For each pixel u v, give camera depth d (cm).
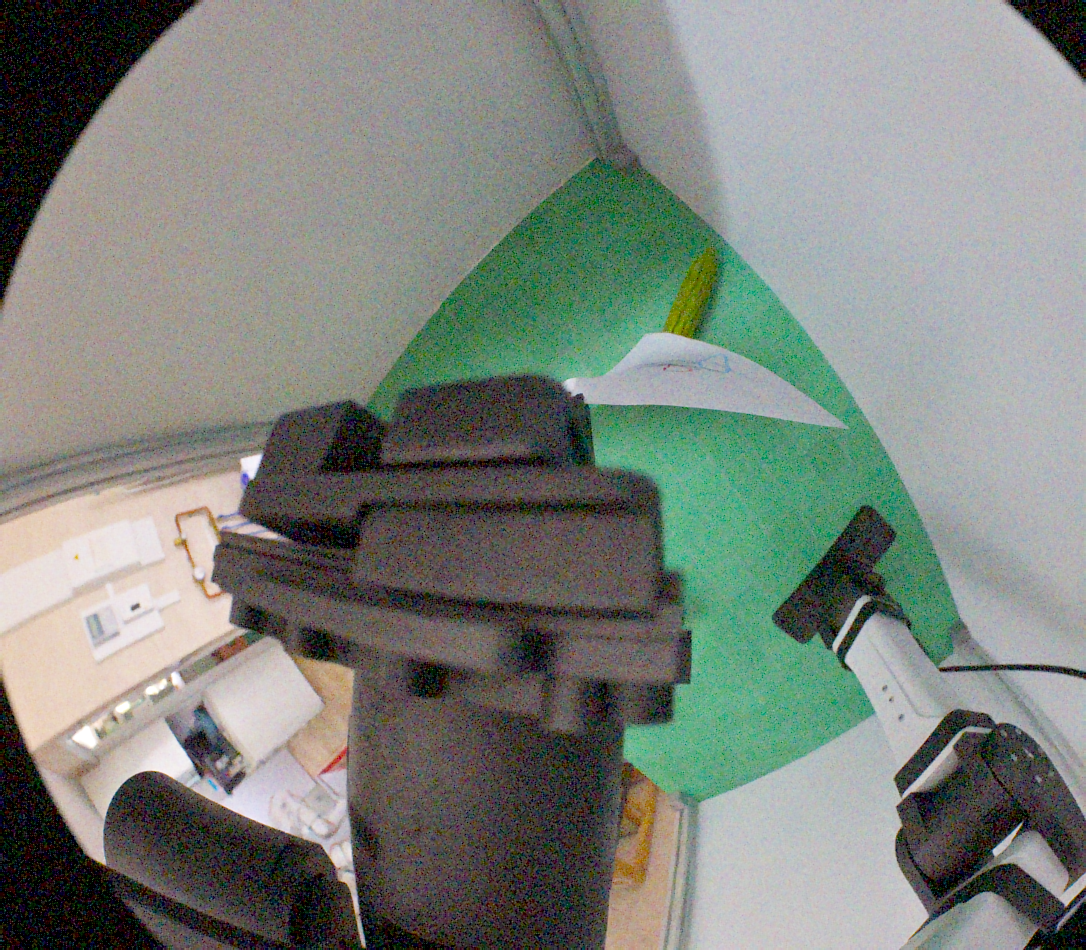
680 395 17.3
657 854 105.0
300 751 275.2
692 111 21.4
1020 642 23.1
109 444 14.8
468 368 49.8
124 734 61.0
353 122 16.6
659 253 41.8
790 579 46.1
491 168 32.2
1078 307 5.7
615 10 13.1
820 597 44.6
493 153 30.2
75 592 43.8
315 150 16.3
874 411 36.8
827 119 12.3
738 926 27.3
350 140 18.0
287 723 184.8
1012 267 8.7
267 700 182.3
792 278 33.1
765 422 43.3
